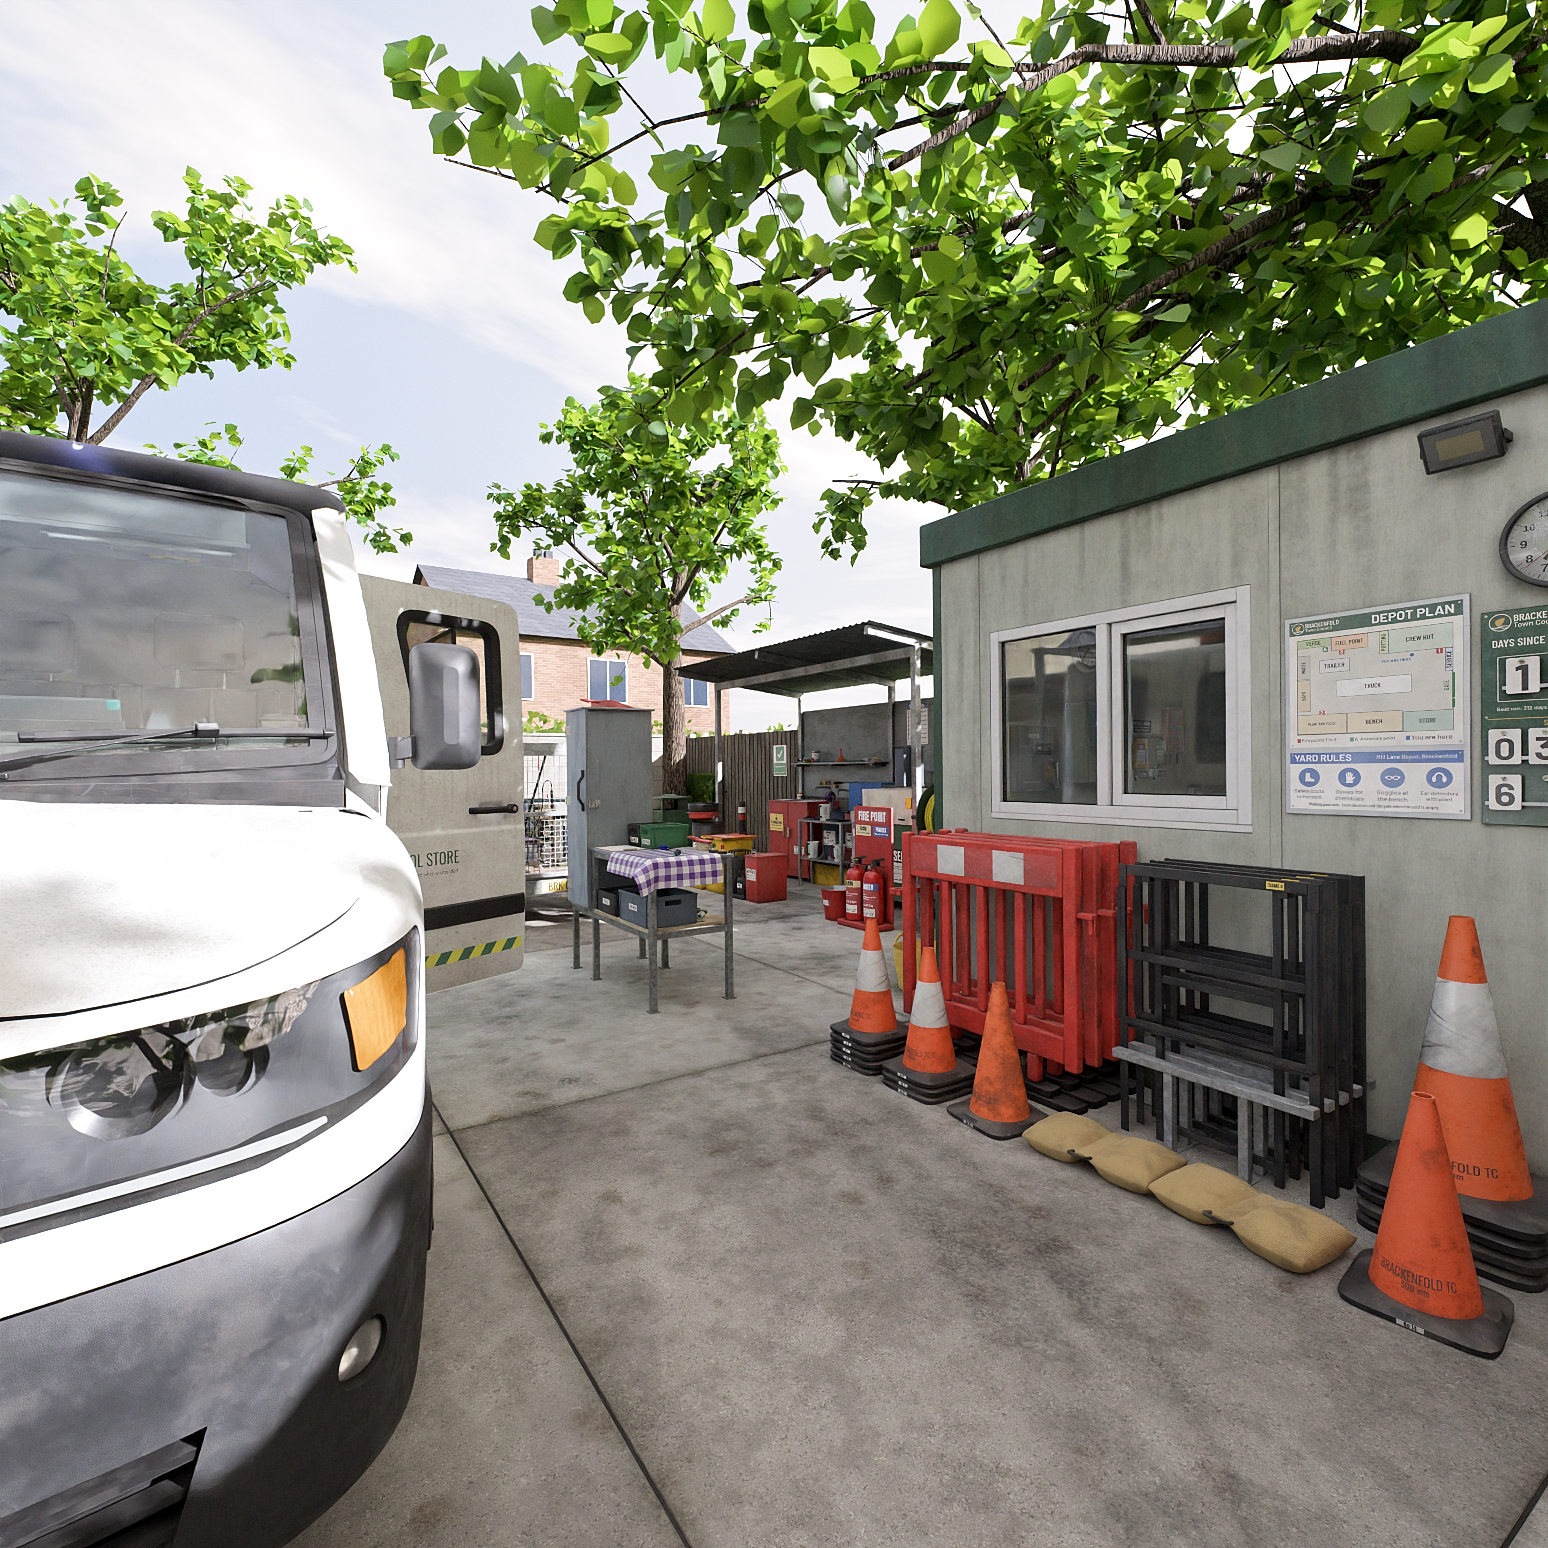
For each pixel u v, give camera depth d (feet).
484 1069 11.546
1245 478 9.519
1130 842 10.450
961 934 11.897
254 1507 3.246
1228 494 9.684
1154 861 9.716
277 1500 3.315
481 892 11.470
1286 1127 8.682
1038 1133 8.817
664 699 39.003
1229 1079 8.557
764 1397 5.476
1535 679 7.343
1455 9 9.838
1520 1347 5.867
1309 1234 6.782
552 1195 8.106
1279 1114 8.081
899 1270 6.840
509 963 11.954
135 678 9.110
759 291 10.618
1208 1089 9.634
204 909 3.694
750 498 40.110
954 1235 7.341
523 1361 5.833
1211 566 9.864
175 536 6.813
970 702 13.150
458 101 9.274
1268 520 9.304
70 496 6.673
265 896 3.911
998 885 10.795
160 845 4.205
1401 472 8.242
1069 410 21.823
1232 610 9.728
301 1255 3.346
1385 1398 5.411
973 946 13.159
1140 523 10.634
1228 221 13.362
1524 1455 4.956
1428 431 7.700
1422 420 8.091
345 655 6.853
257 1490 3.246
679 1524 4.568
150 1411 3.002
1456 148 9.889
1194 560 10.038
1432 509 8.031
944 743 13.647
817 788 31.871
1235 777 9.722
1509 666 7.493
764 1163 8.715
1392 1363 5.724
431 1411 5.387
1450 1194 6.176
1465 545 7.819
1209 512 9.876
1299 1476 4.827
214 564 7.325
